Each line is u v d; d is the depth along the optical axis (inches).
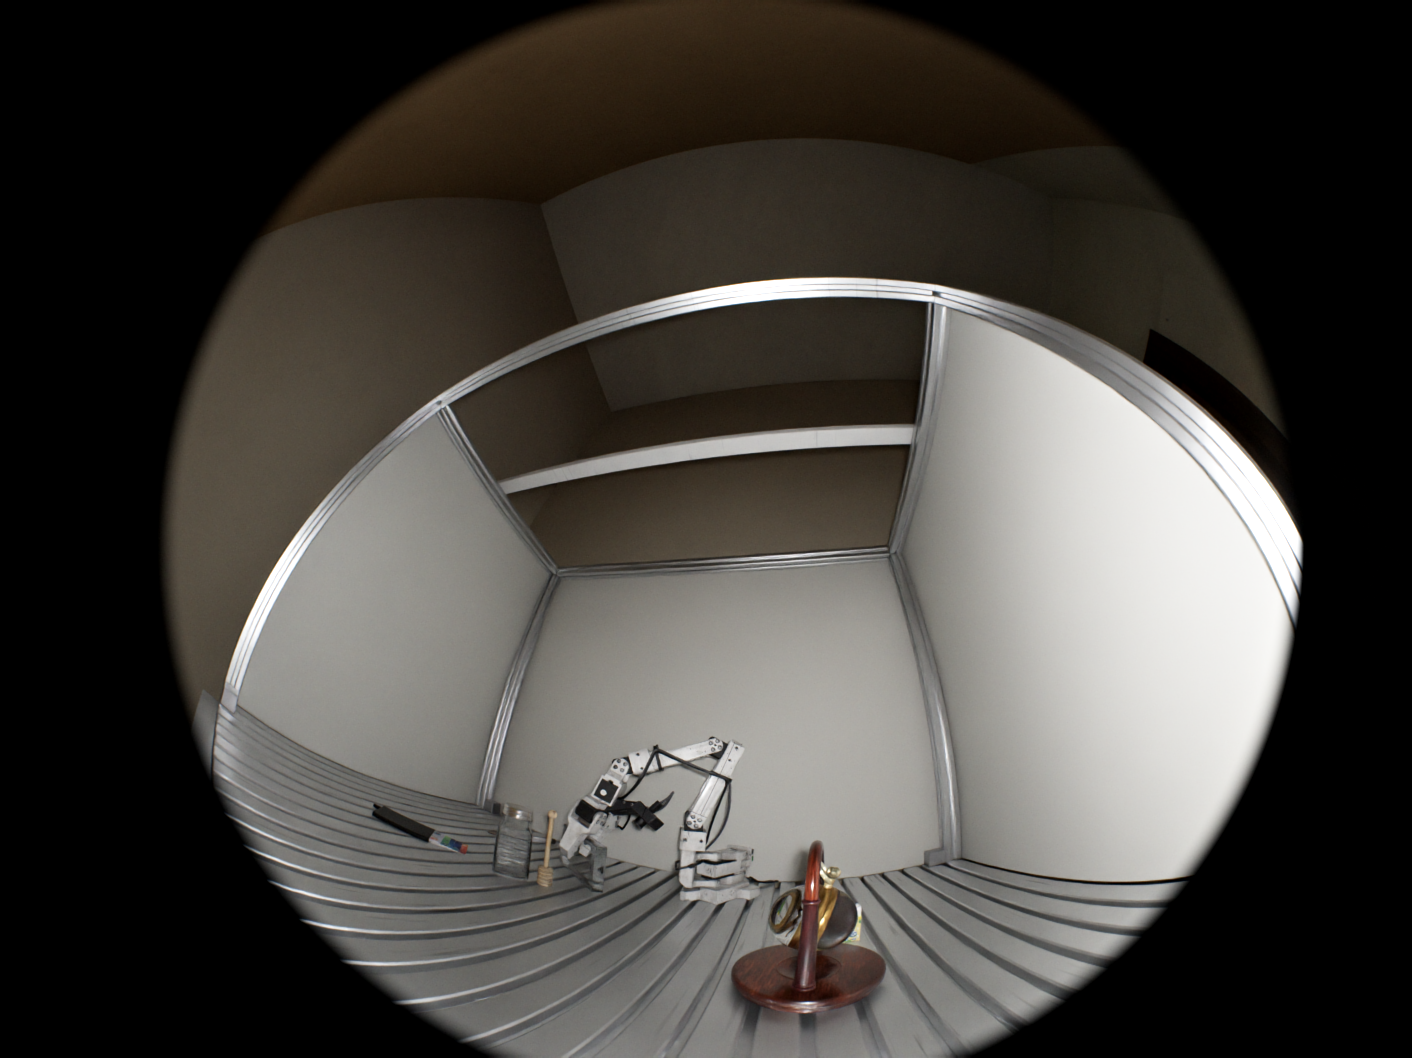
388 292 16.76
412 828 6.05
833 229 46.35
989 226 33.98
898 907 6.67
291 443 10.18
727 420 66.95
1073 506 7.40
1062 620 8.05
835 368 73.60
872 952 3.47
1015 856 6.07
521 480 24.84
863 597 26.63
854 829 14.50
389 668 13.01
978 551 14.81
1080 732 5.74
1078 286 29.35
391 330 19.92
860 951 3.69
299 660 6.06
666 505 49.54
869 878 11.29
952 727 16.30
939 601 20.03
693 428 66.98
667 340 70.56
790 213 44.61
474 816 13.06
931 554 21.23
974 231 36.82
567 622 29.92
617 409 85.72
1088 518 6.65
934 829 12.87
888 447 51.20
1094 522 6.36
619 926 5.80
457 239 23.59
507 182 22.41
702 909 8.56
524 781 18.82
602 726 22.20
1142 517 4.12
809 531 40.78
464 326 32.64
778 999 1.99
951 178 27.44
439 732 15.68
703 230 48.99
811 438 21.17
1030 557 10.29
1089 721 5.46
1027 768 8.14
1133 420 3.83
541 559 31.43
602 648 27.33
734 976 3.12
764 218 46.16
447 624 19.20
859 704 20.57
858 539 38.46
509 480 24.87
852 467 48.62
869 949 3.69
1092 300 27.40
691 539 43.40
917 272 50.26
